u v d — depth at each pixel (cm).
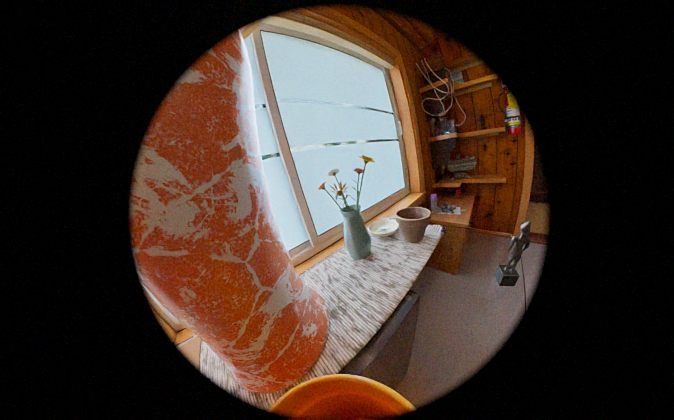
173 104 6.2
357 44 51.6
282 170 51.4
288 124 46.8
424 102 97.5
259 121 43.3
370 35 51.8
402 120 90.1
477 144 103.9
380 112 79.1
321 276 38.7
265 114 44.0
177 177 7.7
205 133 8.9
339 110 60.0
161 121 5.9
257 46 33.0
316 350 18.5
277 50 37.9
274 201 50.9
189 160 8.2
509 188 93.7
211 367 16.2
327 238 63.3
